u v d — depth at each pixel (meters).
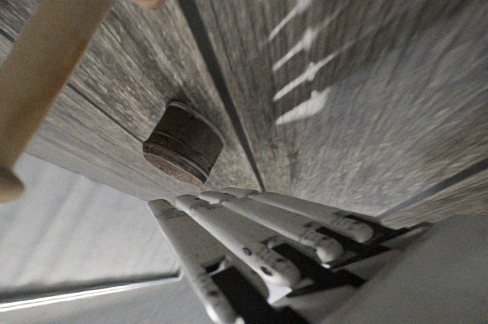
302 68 0.052
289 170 0.113
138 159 0.190
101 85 0.087
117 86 0.084
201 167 0.095
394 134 0.064
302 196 0.151
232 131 0.091
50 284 0.568
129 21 0.053
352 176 0.098
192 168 0.091
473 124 0.052
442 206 0.100
